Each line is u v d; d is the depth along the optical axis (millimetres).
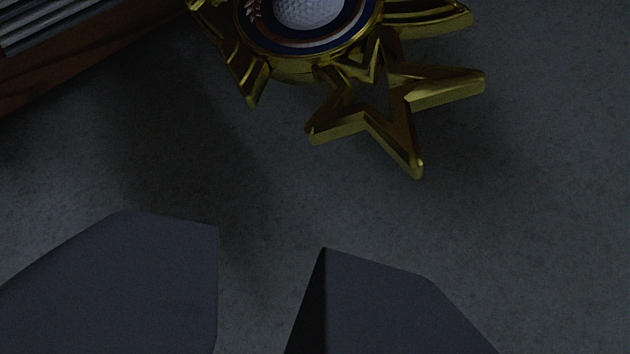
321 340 79
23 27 297
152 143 384
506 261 318
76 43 385
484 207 335
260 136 377
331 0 271
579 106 362
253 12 280
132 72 417
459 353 81
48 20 298
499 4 410
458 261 321
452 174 348
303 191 353
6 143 397
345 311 83
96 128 395
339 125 247
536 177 341
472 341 85
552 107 363
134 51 427
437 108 373
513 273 314
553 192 335
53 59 383
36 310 69
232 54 273
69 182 376
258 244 339
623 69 372
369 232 335
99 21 385
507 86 375
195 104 396
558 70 377
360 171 356
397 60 258
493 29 400
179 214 355
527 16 402
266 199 353
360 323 81
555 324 299
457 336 85
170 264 83
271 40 270
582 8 400
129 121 395
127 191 367
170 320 73
